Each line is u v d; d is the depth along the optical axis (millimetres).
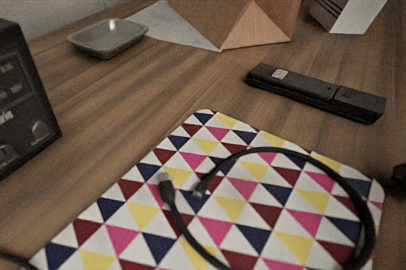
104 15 570
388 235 198
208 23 464
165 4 621
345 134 282
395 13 565
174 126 294
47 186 234
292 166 243
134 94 342
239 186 227
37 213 214
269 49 438
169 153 257
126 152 264
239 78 369
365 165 249
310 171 238
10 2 439
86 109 318
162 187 209
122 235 195
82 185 234
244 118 303
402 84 355
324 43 454
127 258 182
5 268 182
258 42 446
